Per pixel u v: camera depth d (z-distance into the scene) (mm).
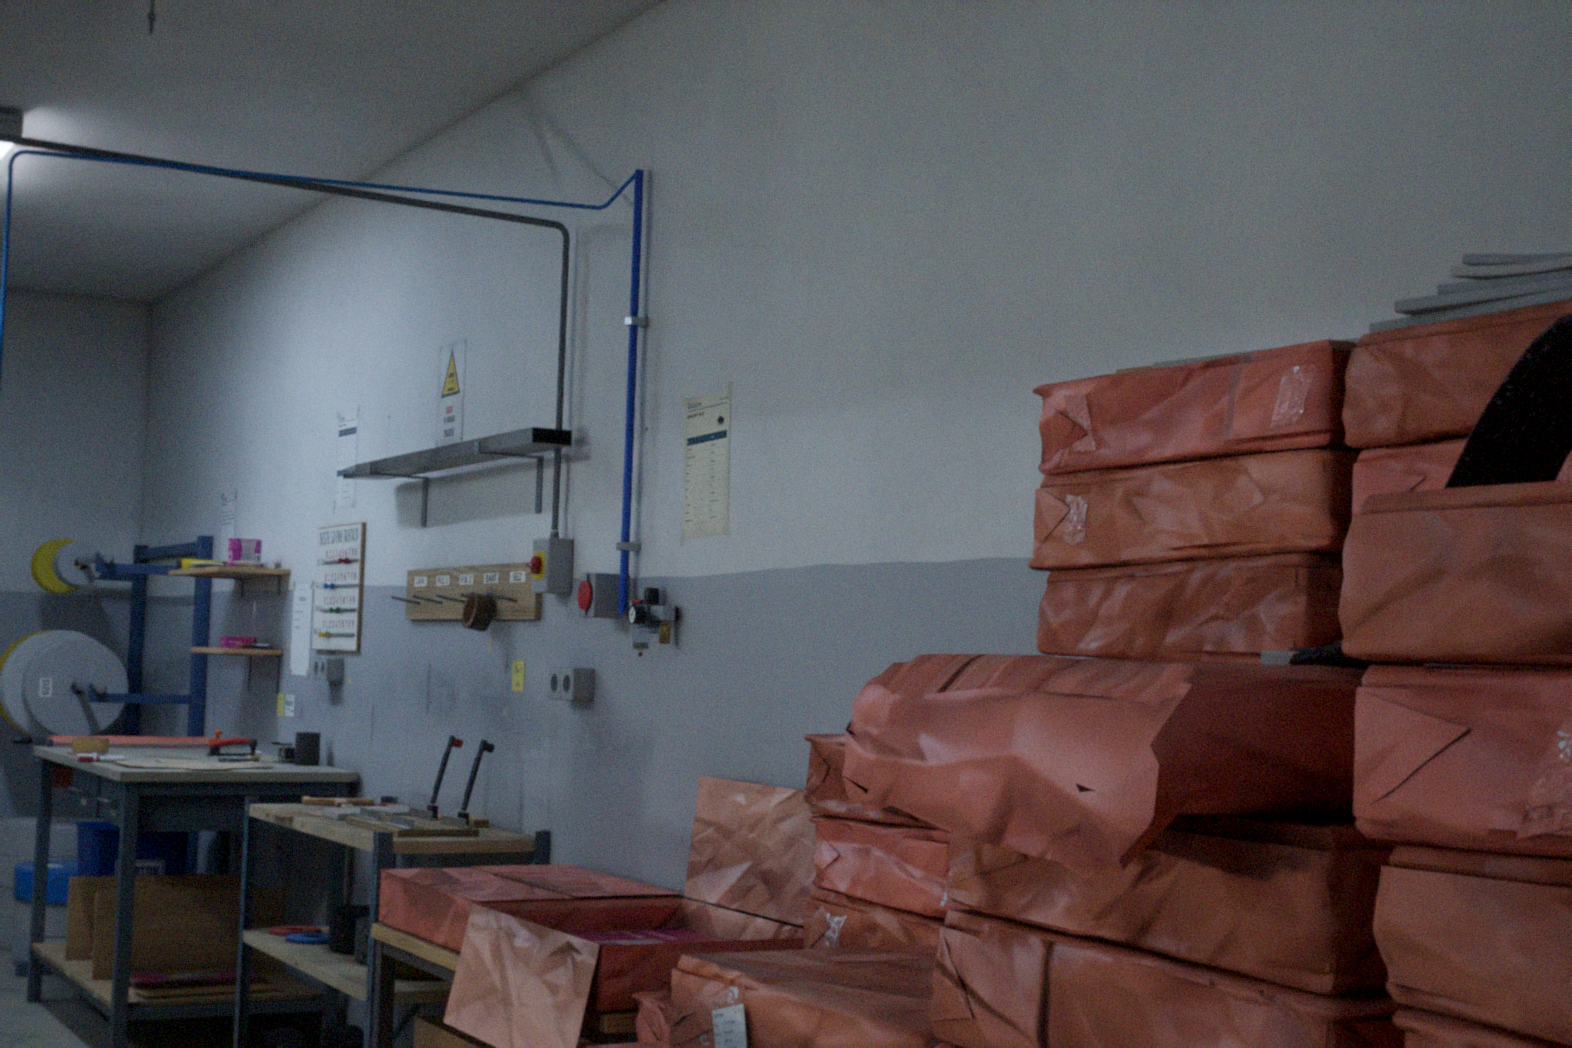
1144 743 1472
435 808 5307
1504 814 1283
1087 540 2511
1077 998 1671
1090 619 2502
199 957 6535
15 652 8389
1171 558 2393
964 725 1711
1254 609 2236
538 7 4836
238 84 5588
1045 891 1745
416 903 4423
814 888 3058
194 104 5810
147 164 4487
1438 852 1359
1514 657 1288
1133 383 2456
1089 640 2495
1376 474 2108
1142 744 1474
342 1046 5761
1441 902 1335
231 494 7848
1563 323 1439
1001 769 1634
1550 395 1498
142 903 6459
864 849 2921
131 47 5272
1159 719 1476
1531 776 1266
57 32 5163
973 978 1798
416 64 5341
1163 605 2375
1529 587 1281
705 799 4283
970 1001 1798
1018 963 1740
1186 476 2378
